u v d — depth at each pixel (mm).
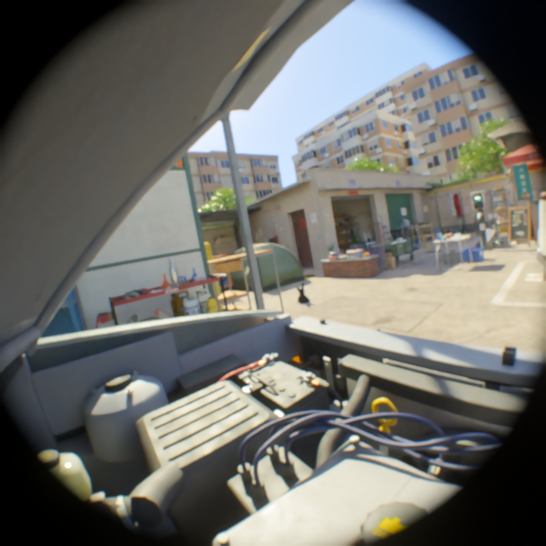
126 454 502
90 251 566
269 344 925
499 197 6563
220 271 3269
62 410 568
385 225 9729
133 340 801
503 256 4693
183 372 750
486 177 9653
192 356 767
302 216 9368
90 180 278
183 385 678
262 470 332
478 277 3676
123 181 452
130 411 518
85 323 2124
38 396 540
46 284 406
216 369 745
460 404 428
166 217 2685
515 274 3355
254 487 285
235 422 436
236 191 2205
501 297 2665
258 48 520
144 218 2562
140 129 308
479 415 399
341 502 233
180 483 329
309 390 577
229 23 251
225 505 365
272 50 517
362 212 10142
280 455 355
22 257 229
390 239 9889
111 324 2353
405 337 663
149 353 699
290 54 625
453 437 241
